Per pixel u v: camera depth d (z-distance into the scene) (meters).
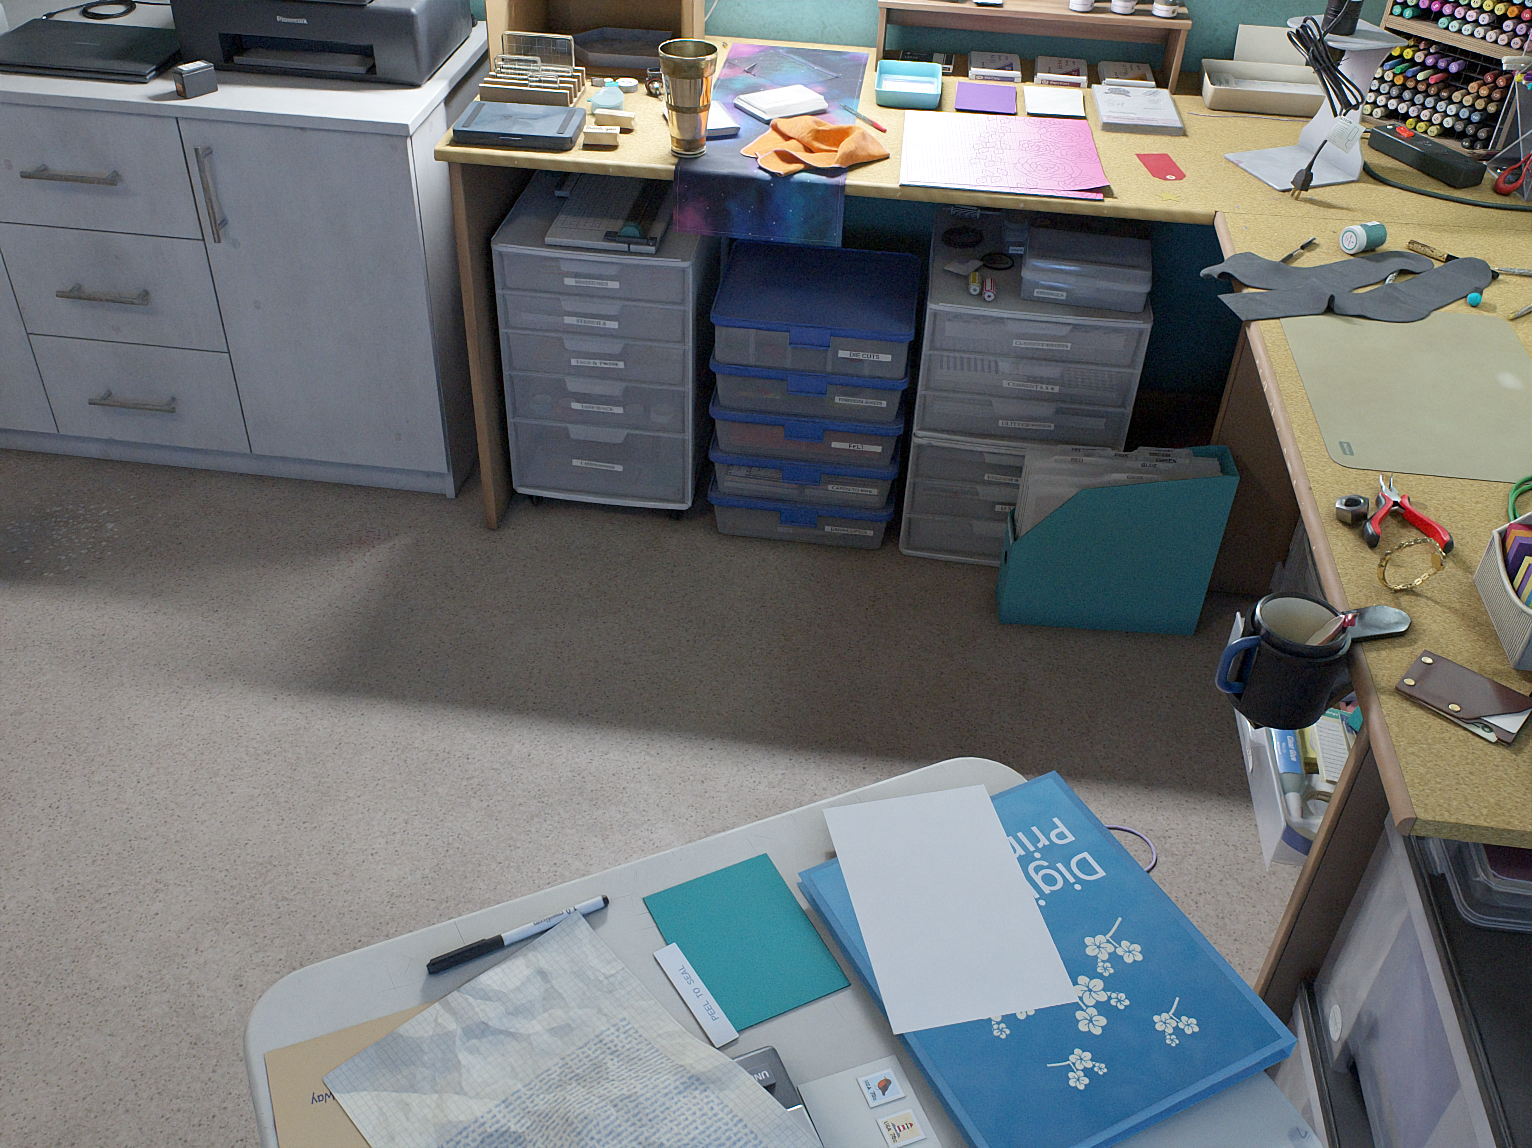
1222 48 2.573
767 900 1.106
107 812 2.101
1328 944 1.530
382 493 2.772
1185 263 2.830
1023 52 2.622
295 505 2.731
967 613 2.537
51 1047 1.790
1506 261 1.994
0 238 2.516
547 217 2.474
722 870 1.129
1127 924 1.077
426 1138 0.940
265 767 2.184
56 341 2.637
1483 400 1.681
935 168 2.183
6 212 2.483
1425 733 1.225
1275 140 2.338
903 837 1.143
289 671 2.358
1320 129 2.257
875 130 2.315
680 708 2.318
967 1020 1.011
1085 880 1.109
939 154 2.228
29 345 2.650
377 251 2.434
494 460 2.616
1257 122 2.402
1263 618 1.344
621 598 2.539
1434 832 1.152
